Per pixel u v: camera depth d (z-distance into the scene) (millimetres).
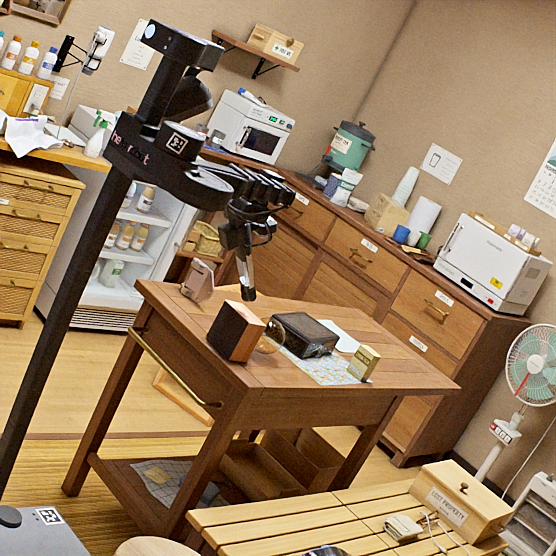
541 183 3898
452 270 3752
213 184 1507
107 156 1537
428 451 3880
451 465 2627
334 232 4136
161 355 2224
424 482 2521
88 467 2431
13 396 2804
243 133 3834
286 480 2705
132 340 2296
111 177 1550
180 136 1444
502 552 3441
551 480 3390
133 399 3223
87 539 2298
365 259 3945
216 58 1620
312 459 3082
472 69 4200
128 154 1499
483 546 2426
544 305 3836
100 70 3460
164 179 1461
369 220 4154
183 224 3545
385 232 4056
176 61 1476
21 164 2954
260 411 2102
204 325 2184
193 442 3140
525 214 3943
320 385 2180
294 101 4306
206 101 1651
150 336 2260
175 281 4405
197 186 1465
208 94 1650
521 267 3530
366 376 2352
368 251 3994
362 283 4006
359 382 2335
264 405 2099
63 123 3485
